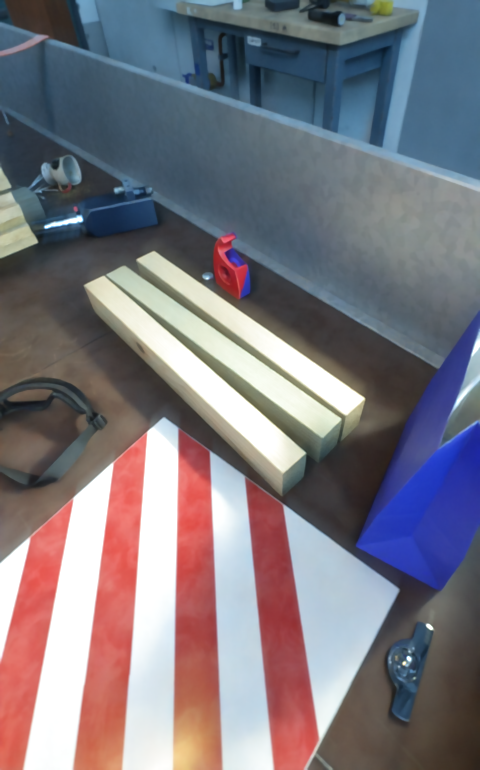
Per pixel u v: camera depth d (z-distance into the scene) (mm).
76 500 596
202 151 947
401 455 504
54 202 1186
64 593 516
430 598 505
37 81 1388
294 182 794
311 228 826
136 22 2884
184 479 612
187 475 617
